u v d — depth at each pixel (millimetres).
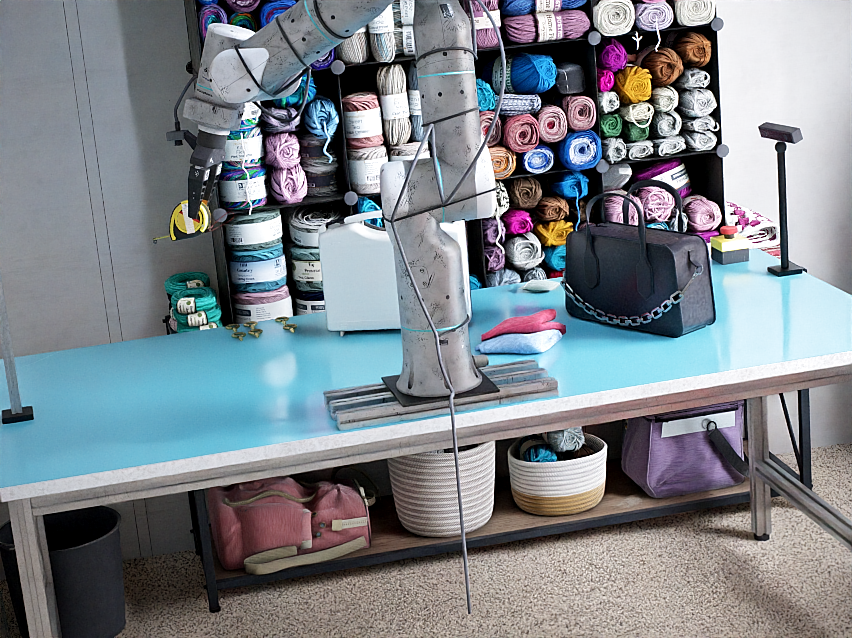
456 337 3235
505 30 4140
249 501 4298
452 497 4324
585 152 4193
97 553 4067
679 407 3352
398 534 4419
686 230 4393
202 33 3952
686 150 4312
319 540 4306
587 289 3723
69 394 3564
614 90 4211
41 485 3084
